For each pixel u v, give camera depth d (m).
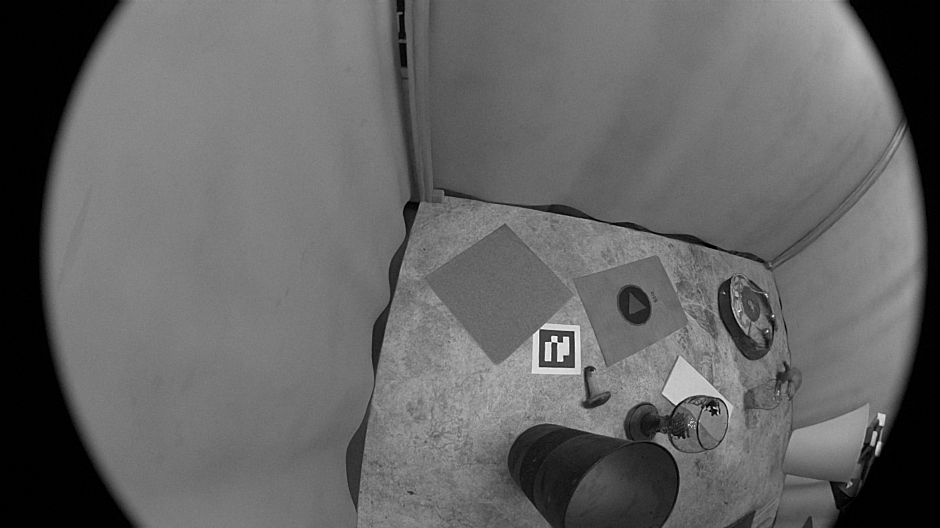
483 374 0.340
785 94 0.166
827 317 0.272
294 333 0.148
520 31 0.225
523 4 0.197
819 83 0.112
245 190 0.102
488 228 0.452
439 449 0.286
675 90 0.243
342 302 0.247
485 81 0.289
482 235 0.444
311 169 0.147
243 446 0.088
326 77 0.142
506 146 0.370
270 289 0.126
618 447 0.138
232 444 0.080
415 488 0.255
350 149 0.212
